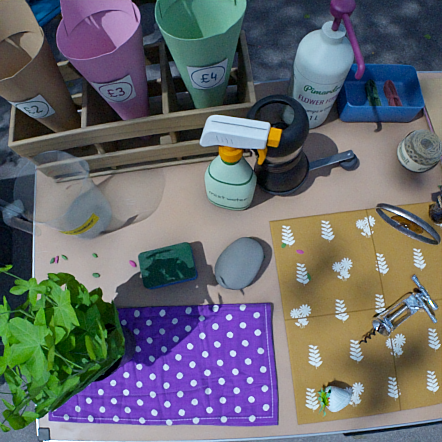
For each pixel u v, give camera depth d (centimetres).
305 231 53.1
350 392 48.5
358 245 51.6
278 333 51.4
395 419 47.0
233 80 54.2
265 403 49.7
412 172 52.2
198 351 52.3
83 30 38.3
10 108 150.1
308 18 136.5
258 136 33.1
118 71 36.9
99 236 57.9
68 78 50.2
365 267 51.0
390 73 52.5
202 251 55.0
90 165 54.9
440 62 125.1
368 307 50.0
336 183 53.7
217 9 37.0
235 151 37.7
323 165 51.5
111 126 44.1
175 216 56.6
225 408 50.4
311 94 46.3
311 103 48.3
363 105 54.8
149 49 45.9
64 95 44.2
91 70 35.8
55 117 46.1
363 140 54.2
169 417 51.2
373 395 47.9
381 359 48.5
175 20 37.9
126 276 56.1
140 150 51.7
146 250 56.3
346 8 33.3
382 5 133.0
